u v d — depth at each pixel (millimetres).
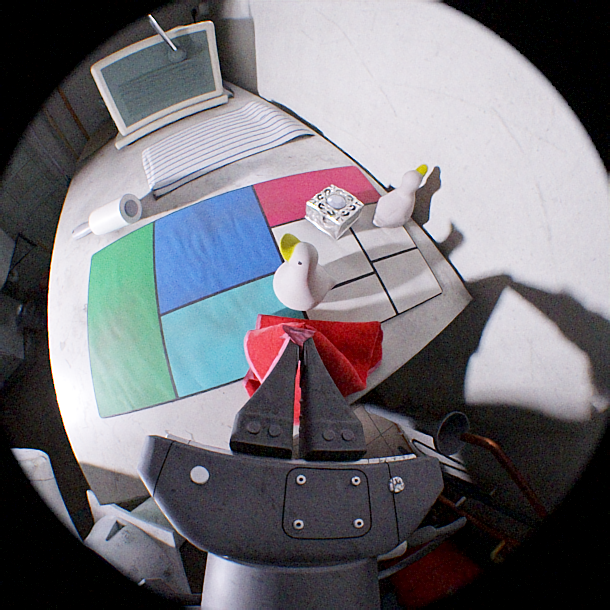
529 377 212
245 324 243
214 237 281
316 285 215
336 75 254
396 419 617
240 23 277
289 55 287
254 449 62
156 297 247
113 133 436
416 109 197
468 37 65
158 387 209
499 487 302
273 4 171
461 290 281
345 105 294
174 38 187
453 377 411
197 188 319
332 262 277
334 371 175
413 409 658
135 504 621
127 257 264
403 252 291
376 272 276
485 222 211
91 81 324
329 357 163
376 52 166
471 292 287
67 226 289
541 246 148
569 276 121
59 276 247
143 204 306
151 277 256
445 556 369
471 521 311
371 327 231
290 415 73
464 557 315
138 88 255
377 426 911
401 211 268
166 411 202
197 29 192
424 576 309
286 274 212
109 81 186
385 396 895
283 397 80
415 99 186
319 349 152
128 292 246
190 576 453
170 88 310
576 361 125
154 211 299
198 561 527
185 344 230
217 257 271
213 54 282
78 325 223
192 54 254
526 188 135
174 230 283
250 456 64
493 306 254
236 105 459
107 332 224
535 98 62
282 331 138
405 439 855
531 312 190
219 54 497
